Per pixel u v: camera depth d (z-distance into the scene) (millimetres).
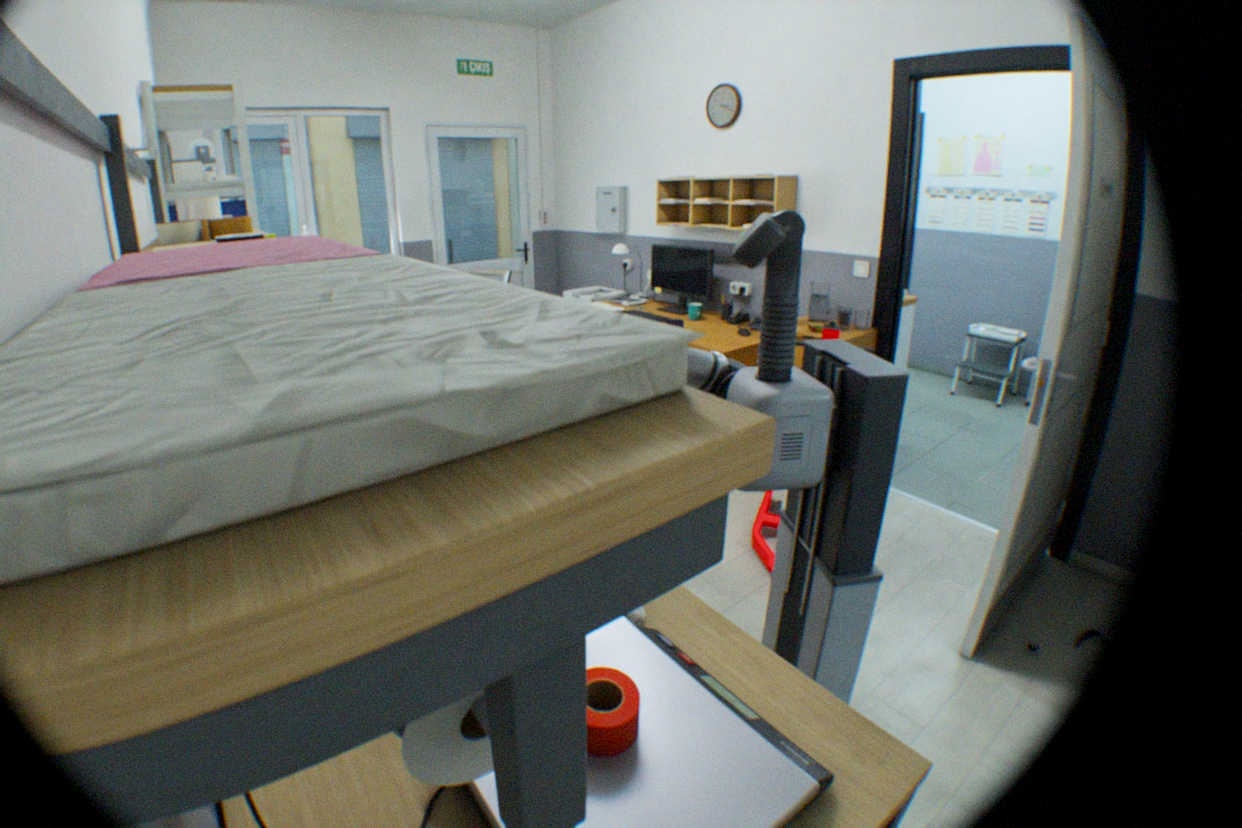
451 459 165
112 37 1121
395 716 132
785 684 725
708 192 3461
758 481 1011
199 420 145
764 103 3048
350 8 3724
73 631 97
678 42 3475
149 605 106
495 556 135
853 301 2829
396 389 163
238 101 1878
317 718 120
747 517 2659
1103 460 1939
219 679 104
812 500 1111
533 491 148
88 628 98
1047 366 1414
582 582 157
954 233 4146
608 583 163
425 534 131
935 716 1515
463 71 4280
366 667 125
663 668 686
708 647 803
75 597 106
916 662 1732
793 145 2951
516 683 164
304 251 600
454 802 587
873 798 549
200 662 101
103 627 99
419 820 566
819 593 1078
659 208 3671
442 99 4246
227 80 3440
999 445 3180
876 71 2487
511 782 181
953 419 3588
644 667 689
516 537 138
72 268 559
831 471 1041
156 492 122
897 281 2639
